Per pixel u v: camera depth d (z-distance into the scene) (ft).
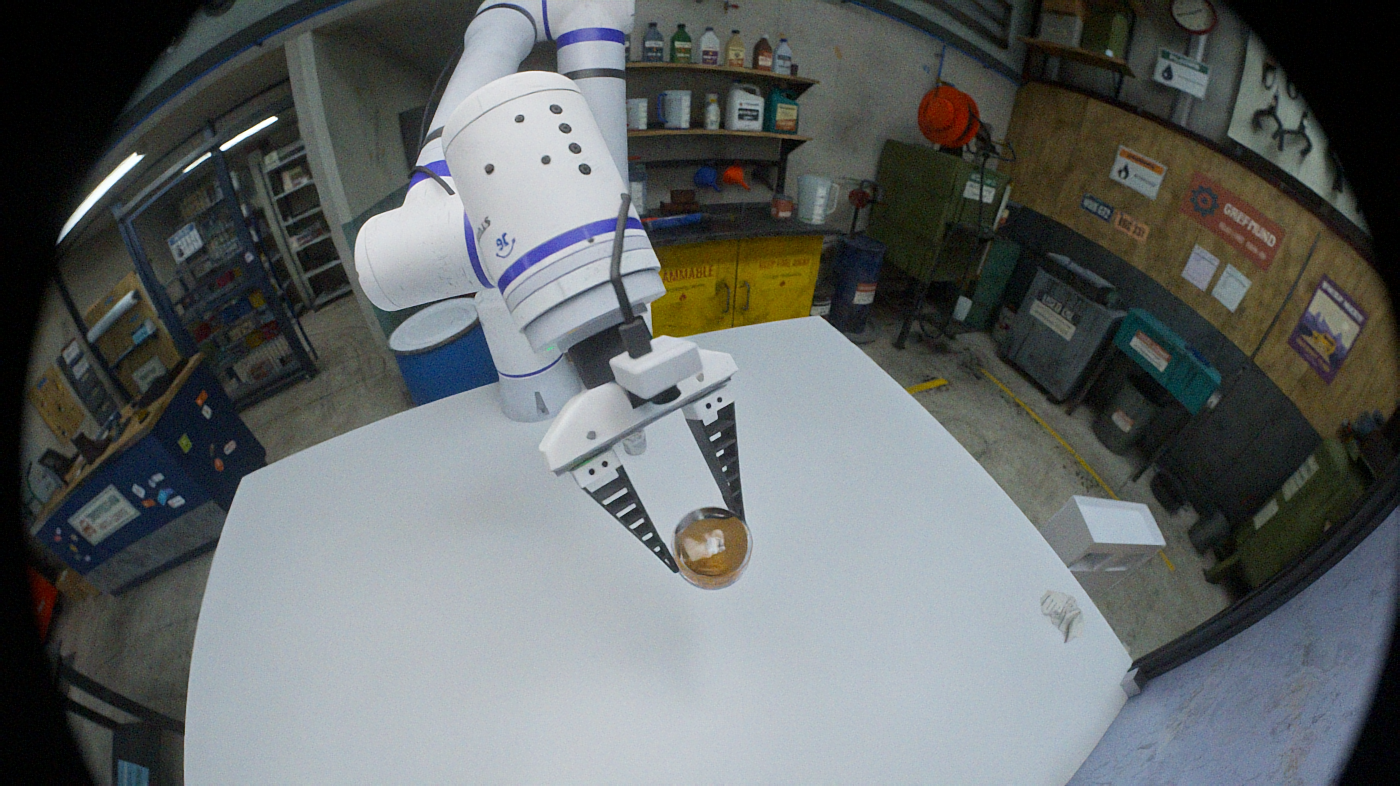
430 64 7.090
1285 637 0.524
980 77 6.038
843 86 5.796
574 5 1.134
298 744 1.139
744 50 4.391
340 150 3.489
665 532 2.229
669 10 3.887
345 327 9.786
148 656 2.381
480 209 0.578
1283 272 2.448
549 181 0.558
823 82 5.644
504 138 0.509
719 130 5.187
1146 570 5.071
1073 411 7.873
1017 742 1.433
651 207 6.637
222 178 3.281
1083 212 6.791
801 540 2.231
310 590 1.730
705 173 6.140
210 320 5.071
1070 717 1.468
